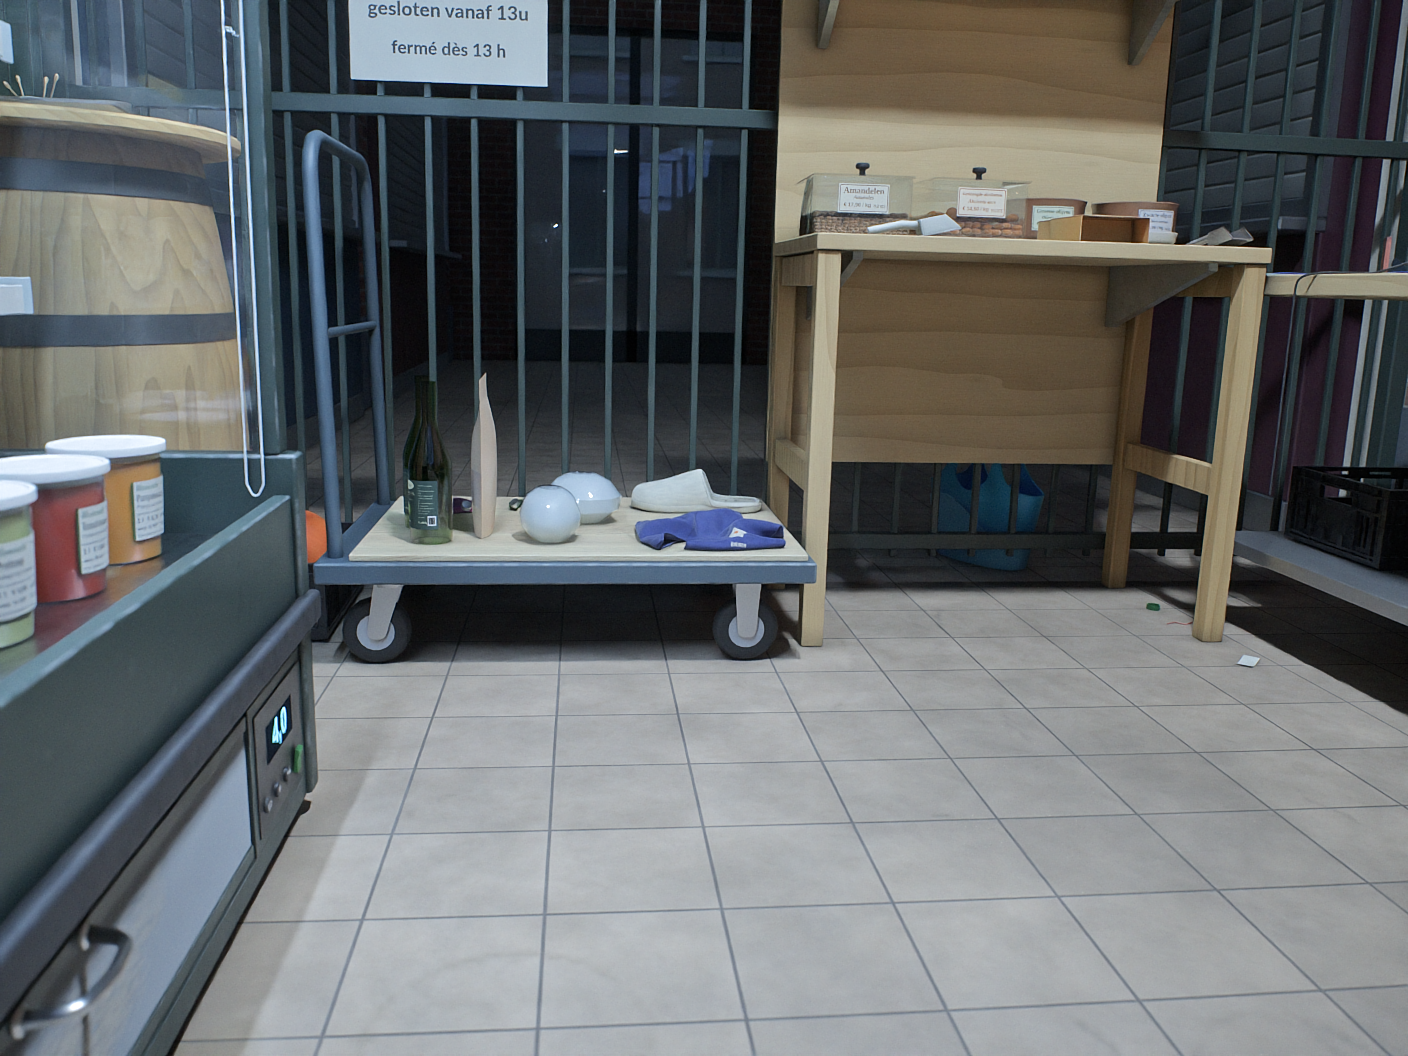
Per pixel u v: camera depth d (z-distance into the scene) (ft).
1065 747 5.759
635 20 32.827
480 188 33.327
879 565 9.548
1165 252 7.004
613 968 3.789
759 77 33.505
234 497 4.512
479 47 7.906
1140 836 4.813
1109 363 8.745
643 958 3.851
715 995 3.657
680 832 4.759
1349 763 5.626
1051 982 3.764
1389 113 9.328
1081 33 8.219
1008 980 3.771
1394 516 6.846
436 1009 3.546
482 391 6.973
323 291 6.261
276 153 13.867
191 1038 3.370
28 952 2.215
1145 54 8.297
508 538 7.003
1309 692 6.655
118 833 2.658
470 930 3.991
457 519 7.531
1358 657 7.343
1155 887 4.393
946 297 8.510
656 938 3.973
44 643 3.129
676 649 7.186
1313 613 8.377
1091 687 6.662
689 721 5.991
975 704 6.341
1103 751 5.718
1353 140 8.697
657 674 6.710
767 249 34.546
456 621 7.663
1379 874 4.521
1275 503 9.280
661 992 3.665
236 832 3.855
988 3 8.110
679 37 33.232
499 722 5.910
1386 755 5.736
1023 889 4.360
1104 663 7.109
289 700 4.480
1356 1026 3.553
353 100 7.903
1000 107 8.267
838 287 6.860
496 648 7.115
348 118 18.073
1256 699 6.519
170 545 4.320
